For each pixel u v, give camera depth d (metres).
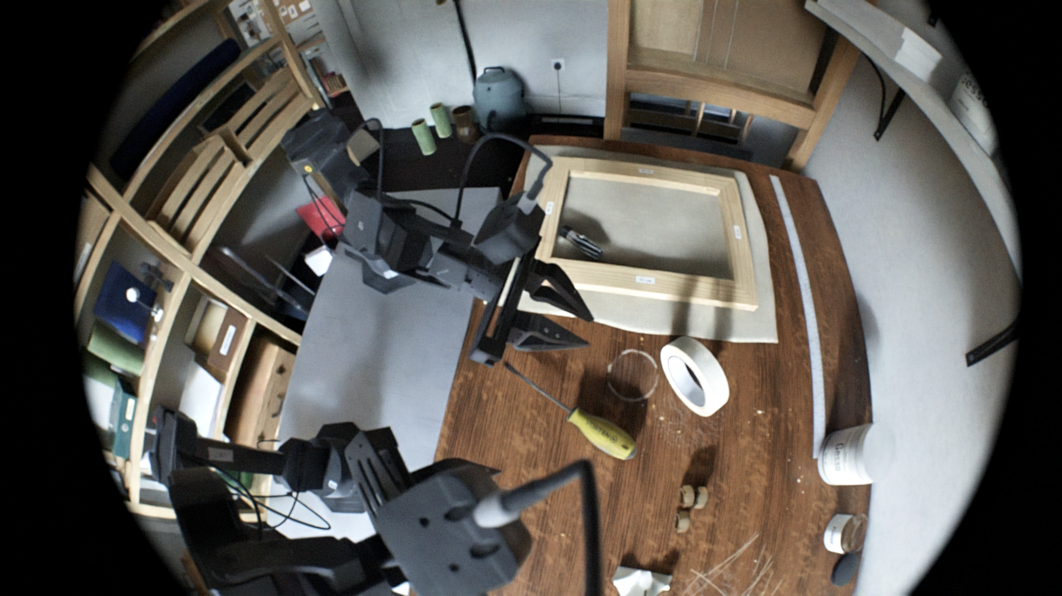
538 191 0.217
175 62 0.502
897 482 0.253
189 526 0.062
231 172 0.808
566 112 2.210
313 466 0.439
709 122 0.993
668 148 0.684
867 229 0.460
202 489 0.081
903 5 0.175
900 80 0.168
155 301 0.618
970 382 0.162
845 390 0.390
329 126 0.383
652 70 0.607
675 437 0.405
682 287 0.494
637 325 0.489
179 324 0.847
